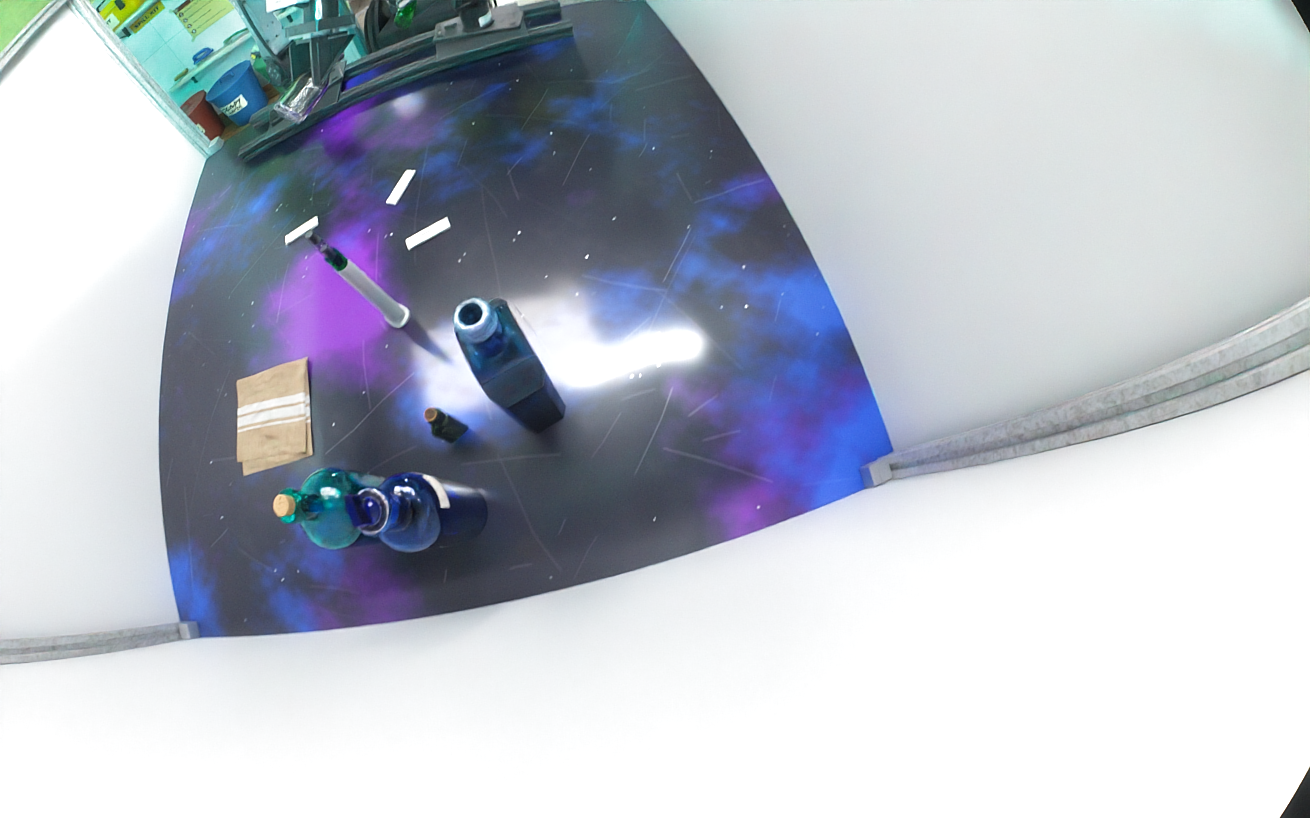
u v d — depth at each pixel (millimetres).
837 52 349
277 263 598
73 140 274
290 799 77
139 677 189
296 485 509
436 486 374
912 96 288
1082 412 199
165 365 562
